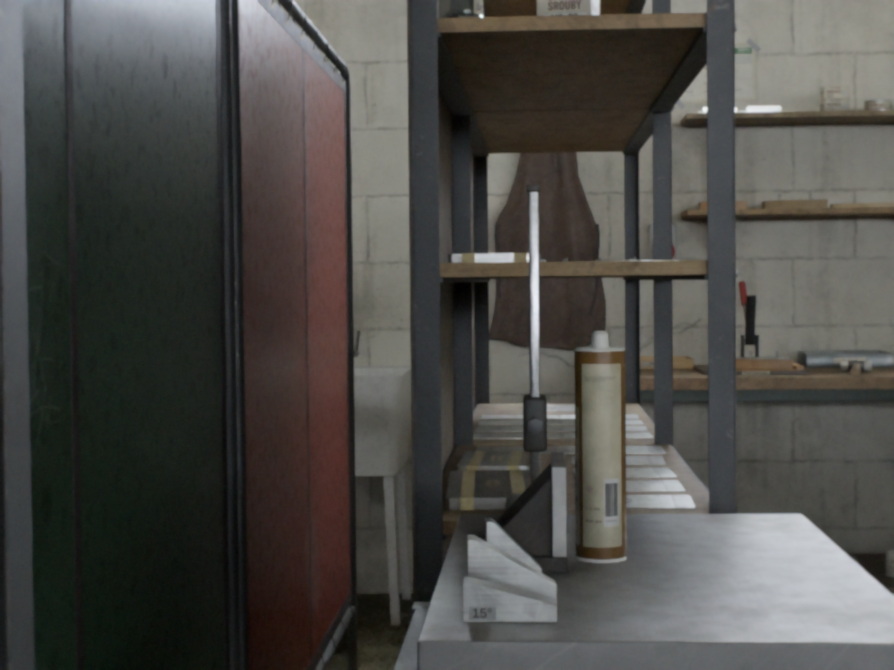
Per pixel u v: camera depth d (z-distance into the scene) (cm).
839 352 548.0
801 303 554.8
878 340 553.5
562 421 334.9
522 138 344.9
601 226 558.5
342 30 562.1
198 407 235.9
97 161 182.9
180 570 223.3
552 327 552.4
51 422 164.9
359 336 559.5
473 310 380.2
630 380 385.1
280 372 314.1
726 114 194.3
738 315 556.4
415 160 197.0
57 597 166.5
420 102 196.7
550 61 224.0
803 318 555.0
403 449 530.5
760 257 555.2
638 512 204.0
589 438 146.5
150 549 206.2
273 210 307.0
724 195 194.6
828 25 551.0
